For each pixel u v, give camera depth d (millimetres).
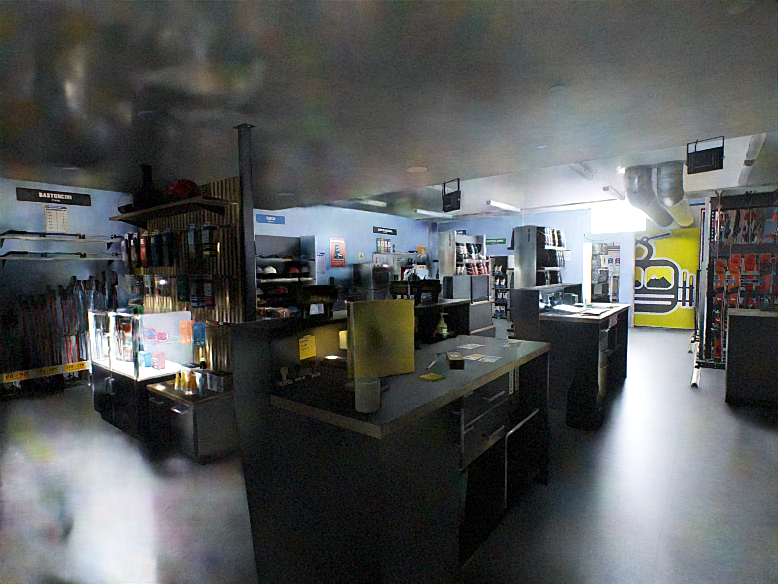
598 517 2175
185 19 1700
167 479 2634
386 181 4904
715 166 3374
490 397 1873
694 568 1801
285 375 1617
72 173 4303
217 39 1850
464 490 1959
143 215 3479
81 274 5045
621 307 4488
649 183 5352
